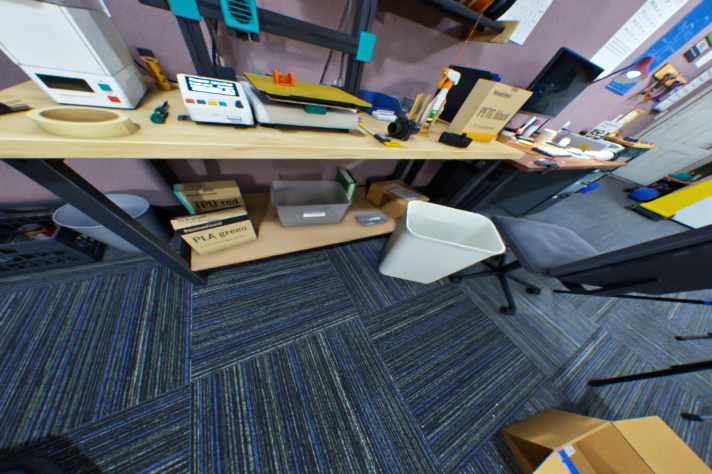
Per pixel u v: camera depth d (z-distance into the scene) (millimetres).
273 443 557
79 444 497
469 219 918
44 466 422
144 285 811
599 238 1894
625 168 4212
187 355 668
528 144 1287
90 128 283
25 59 304
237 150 377
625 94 1770
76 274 795
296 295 900
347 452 570
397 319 902
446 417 671
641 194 3000
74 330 663
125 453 500
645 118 2405
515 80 1184
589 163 1203
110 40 387
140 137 321
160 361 644
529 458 584
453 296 1058
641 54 1395
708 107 3322
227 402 602
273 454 542
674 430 770
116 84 360
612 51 1267
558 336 992
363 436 601
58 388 560
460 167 1265
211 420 568
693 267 498
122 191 904
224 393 615
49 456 477
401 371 749
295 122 471
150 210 830
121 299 757
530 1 846
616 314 1181
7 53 294
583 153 1391
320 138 480
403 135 585
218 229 714
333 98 424
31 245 676
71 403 544
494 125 767
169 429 542
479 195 1104
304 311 852
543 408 744
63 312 694
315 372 698
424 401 693
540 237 890
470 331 924
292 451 553
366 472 549
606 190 3258
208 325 746
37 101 350
